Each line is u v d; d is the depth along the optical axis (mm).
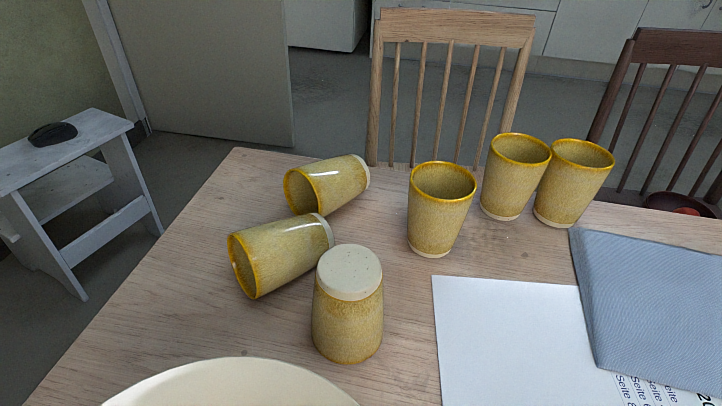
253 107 1949
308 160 697
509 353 434
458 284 502
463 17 977
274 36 1706
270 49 1746
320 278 367
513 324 462
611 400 400
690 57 945
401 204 617
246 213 590
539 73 2911
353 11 2817
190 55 1830
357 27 3038
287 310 467
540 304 484
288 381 309
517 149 589
